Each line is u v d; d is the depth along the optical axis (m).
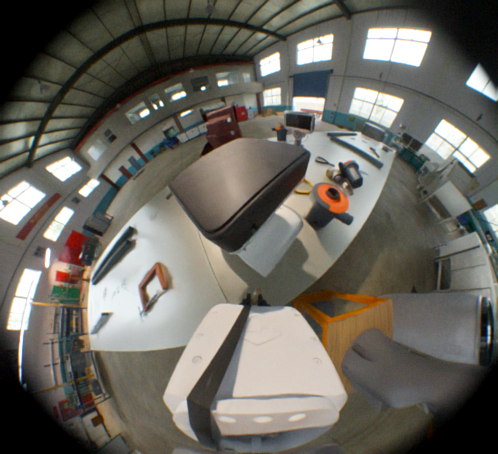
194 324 0.196
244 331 0.053
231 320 0.065
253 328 0.058
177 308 0.221
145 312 0.207
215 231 0.055
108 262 0.310
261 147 0.099
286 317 0.072
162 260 0.308
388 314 0.138
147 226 0.422
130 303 0.220
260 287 0.235
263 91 6.583
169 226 0.383
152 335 0.163
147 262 0.312
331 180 0.376
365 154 0.467
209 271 0.271
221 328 0.054
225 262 0.279
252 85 5.616
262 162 0.080
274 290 0.227
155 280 0.271
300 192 0.350
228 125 0.174
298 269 0.242
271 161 0.080
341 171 0.346
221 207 0.061
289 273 0.241
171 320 0.200
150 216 0.458
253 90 6.216
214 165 0.093
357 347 0.120
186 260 0.296
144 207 0.537
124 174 6.556
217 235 0.054
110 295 0.233
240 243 0.077
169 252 0.320
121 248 0.338
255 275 0.252
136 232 0.424
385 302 0.169
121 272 0.304
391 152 0.631
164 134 6.847
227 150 0.110
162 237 0.361
